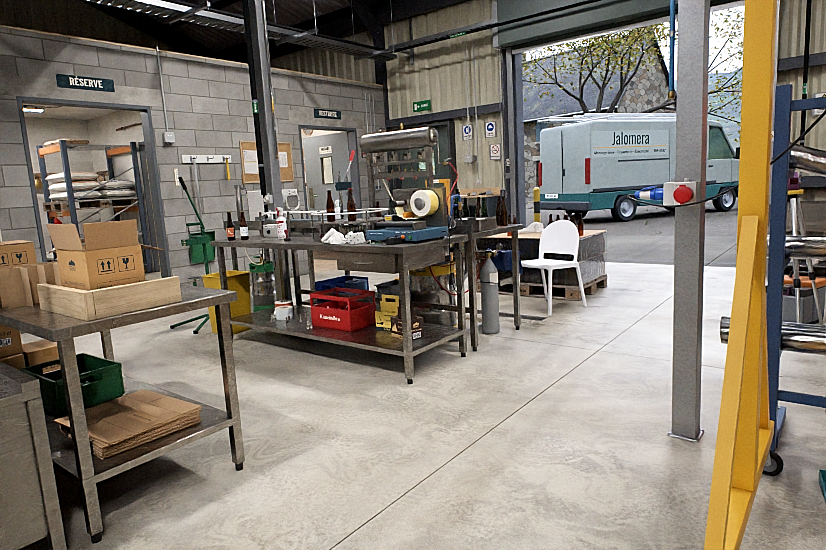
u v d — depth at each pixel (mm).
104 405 2457
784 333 2311
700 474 2204
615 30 6725
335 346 4295
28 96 5282
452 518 2008
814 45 5779
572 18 6822
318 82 8100
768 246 2397
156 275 8909
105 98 5822
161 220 6356
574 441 2537
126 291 2016
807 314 4060
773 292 2241
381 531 1956
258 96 4841
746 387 1693
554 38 7212
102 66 5785
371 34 9018
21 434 1780
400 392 3261
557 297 5490
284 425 2893
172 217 6463
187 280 6650
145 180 9079
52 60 5425
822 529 1832
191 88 6567
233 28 6714
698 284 2373
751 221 1595
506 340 4194
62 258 2074
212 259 6854
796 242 2338
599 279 5767
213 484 2341
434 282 4277
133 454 2107
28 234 5340
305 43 7582
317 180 9467
